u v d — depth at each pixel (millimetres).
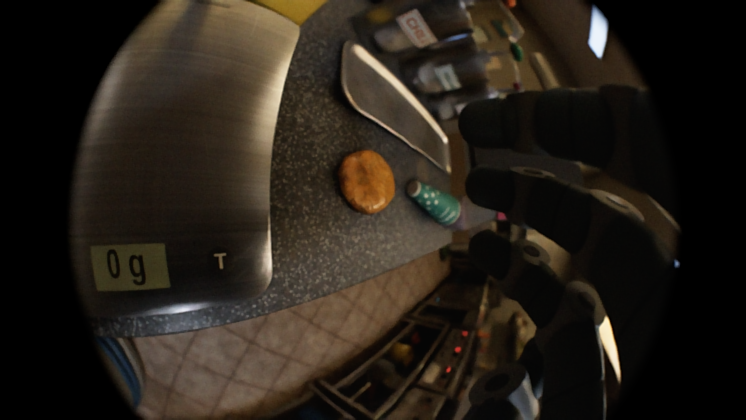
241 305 102
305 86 142
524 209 67
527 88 1879
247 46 74
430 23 152
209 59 56
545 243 2811
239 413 522
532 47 1524
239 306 101
